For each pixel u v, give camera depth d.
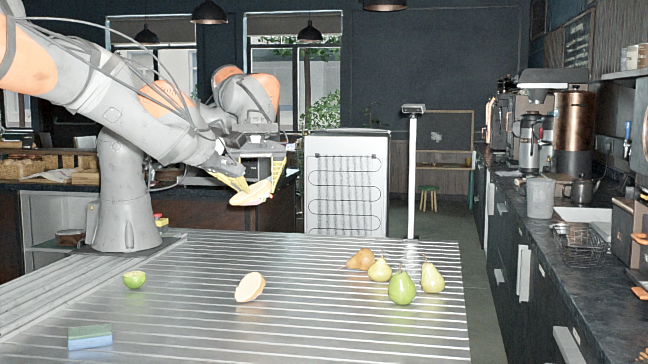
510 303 2.947
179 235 2.386
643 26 3.216
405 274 1.666
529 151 3.959
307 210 3.618
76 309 1.639
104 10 8.949
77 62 1.123
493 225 4.070
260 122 1.712
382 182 3.534
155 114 1.276
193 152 1.322
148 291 1.792
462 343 1.416
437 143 8.253
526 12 7.833
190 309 1.640
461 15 7.991
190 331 1.486
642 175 1.549
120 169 2.070
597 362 1.298
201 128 1.345
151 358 1.331
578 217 2.712
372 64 8.297
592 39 4.304
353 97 8.405
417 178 8.375
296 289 1.817
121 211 2.109
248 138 1.714
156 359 1.326
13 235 3.517
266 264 2.086
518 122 4.002
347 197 3.577
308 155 3.576
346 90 8.411
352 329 1.501
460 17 7.997
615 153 3.538
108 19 8.984
